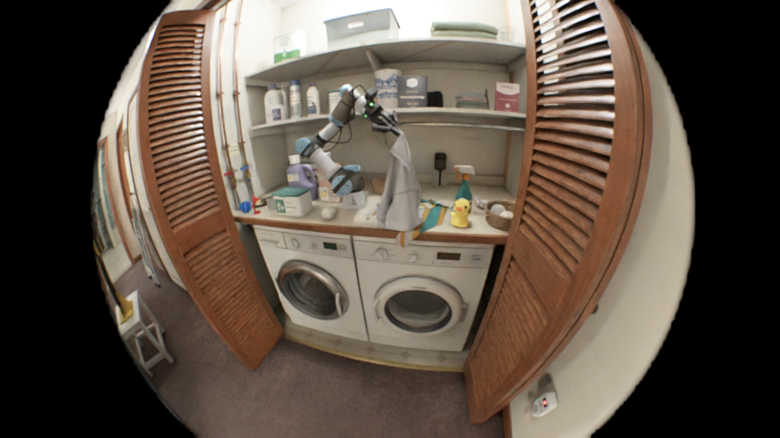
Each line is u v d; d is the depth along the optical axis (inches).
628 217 8.18
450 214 36.75
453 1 37.17
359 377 38.66
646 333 6.03
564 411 11.99
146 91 12.72
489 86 45.03
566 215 14.08
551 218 16.28
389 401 33.19
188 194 24.65
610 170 8.94
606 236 9.36
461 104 36.00
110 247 62.77
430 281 34.36
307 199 38.54
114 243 65.43
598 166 10.16
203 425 14.36
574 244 13.19
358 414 30.12
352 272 38.30
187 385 23.30
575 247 12.96
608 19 4.31
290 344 45.52
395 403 32.73
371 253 35.41
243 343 34.51
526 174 20.70
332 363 41.72
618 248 9.01
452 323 36.73
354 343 47.57
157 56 11.92
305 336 48.52
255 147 48.56
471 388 30.90
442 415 29.29
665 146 6.30
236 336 32.88
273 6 39.58
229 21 28.13
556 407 14.01
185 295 53.82
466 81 45.77
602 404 6.43
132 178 39.51
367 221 35.34
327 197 43.97
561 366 17.52
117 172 46.31
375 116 28.60
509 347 21.48
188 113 22.07
